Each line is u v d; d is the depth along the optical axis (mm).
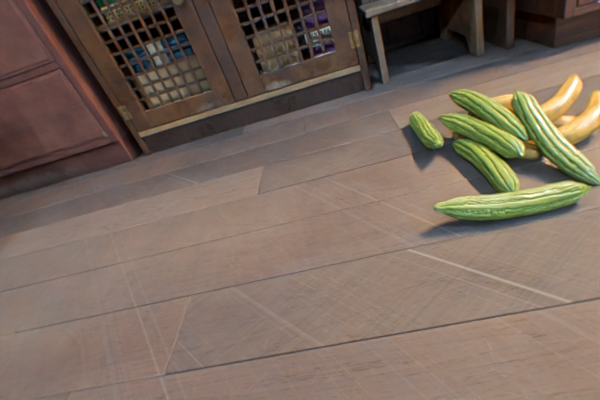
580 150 540
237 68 1007
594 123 528
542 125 518
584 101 649
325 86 1049
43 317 601
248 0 1236
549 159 510
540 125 519
